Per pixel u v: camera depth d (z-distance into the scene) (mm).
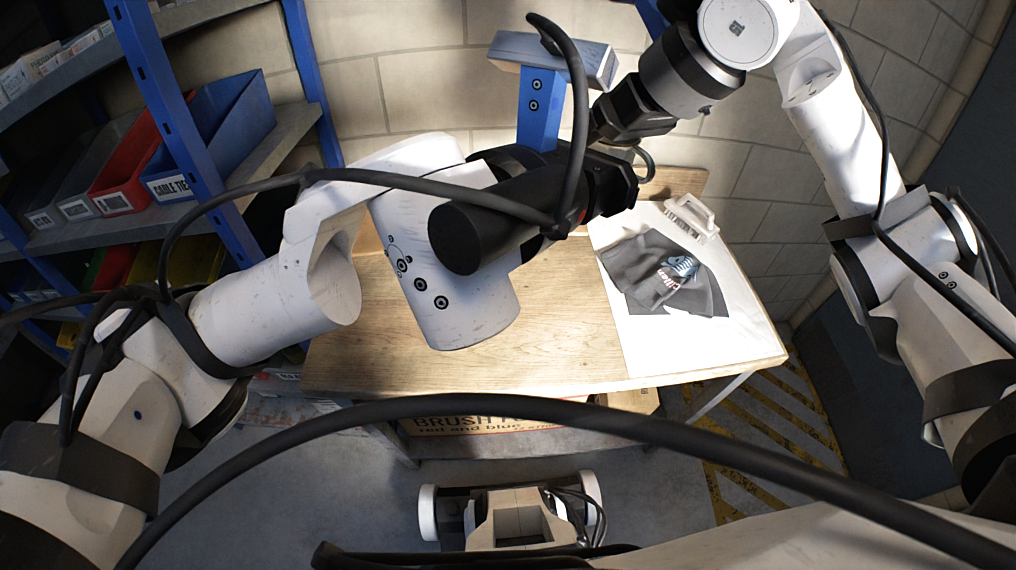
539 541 474
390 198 176
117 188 374
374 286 729
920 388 144
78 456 80
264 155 510
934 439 126
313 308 192
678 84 269
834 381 1198
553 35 132
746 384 1386
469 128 810
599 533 1020
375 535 1000
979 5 341
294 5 511
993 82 388
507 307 204
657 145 856
